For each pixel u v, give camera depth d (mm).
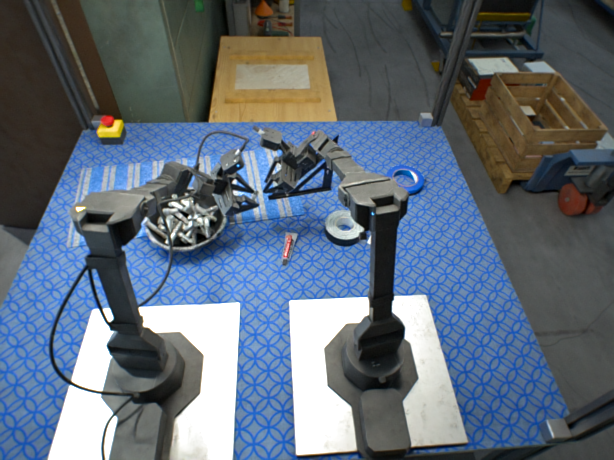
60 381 894
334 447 826
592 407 776
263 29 3072
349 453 829
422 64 3448
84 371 901
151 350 793
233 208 989
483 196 2458
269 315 1018
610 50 3774
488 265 1147
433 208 1279
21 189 1905
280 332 991
